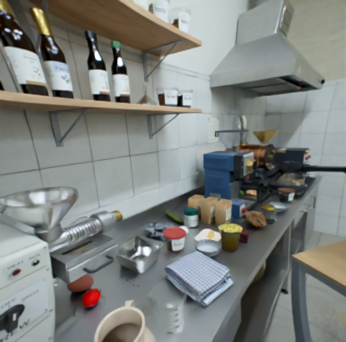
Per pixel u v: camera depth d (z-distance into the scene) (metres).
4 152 0.747
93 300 0.717
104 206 1.066
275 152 1.908
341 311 1.646
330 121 2.317
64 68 0.649
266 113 2.621
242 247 1.023
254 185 1.892
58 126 0.853
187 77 1.419
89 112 0.924
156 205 1.328
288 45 1.442
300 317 0.964
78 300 0.761
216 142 1.832
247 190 1.798
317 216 2.595
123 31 0.903
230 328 0.797
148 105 0.860
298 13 2.317
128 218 1.166
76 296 0.778
